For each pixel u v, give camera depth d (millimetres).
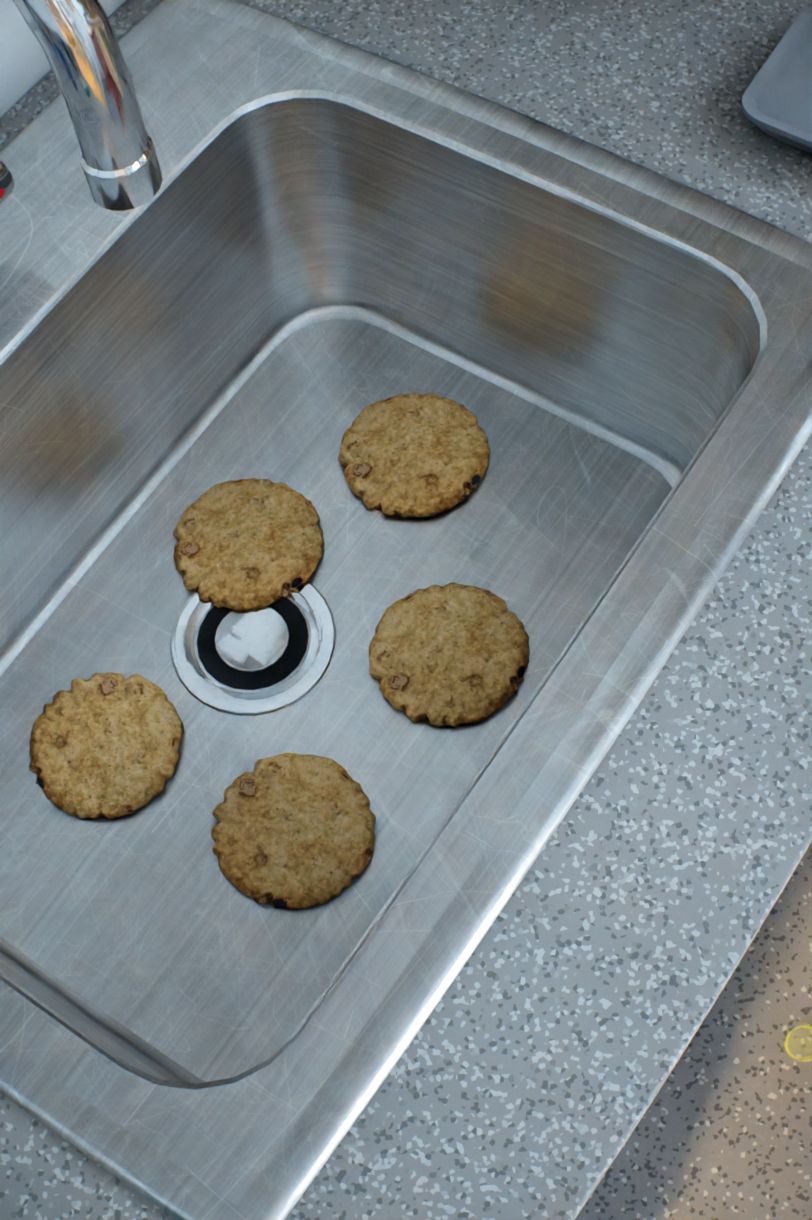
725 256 757
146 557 900
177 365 893
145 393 879
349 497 909
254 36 852
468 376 943
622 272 803
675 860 623
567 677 660
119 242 795
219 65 843
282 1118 583
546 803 634
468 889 620
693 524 690
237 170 852
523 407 930
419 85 822
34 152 822
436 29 848
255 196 876
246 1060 764
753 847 623
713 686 656
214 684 859
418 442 910
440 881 623
